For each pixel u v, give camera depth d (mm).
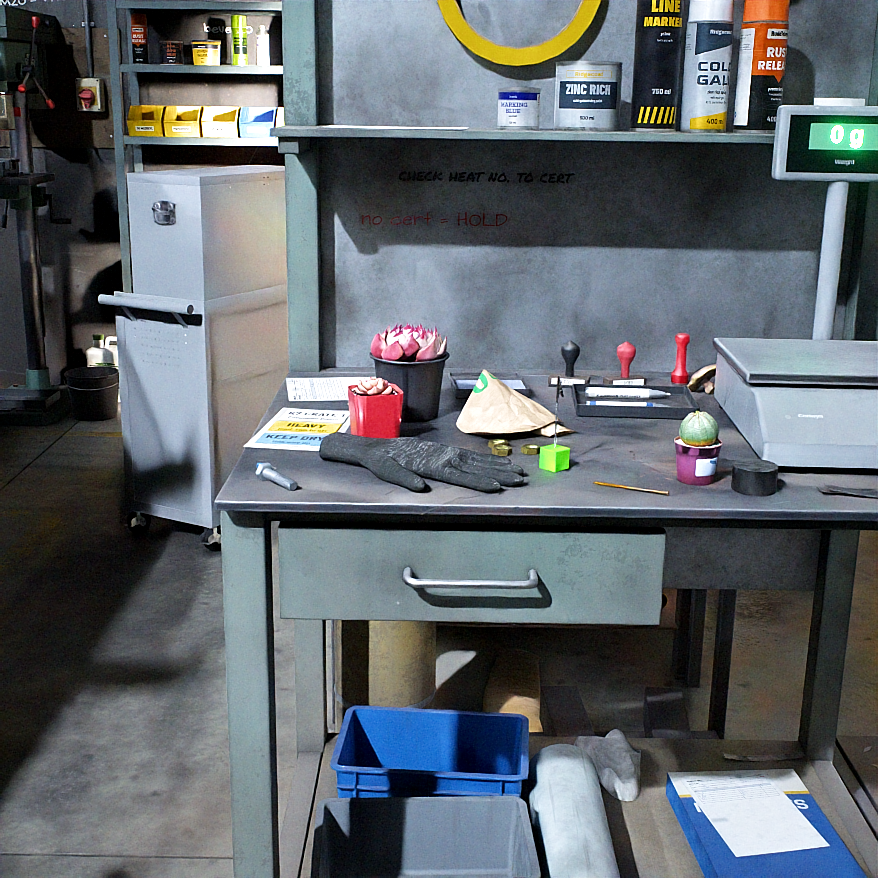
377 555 1350
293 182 1841
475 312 1937
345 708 2264
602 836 1686
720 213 1890
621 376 1839
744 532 2035
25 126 4918
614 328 1941
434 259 1914
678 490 1359
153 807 2288
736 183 1877
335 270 1920
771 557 2047
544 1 1806
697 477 1371
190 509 3559
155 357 3485
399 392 1539
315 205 1850
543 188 1882
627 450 1513
